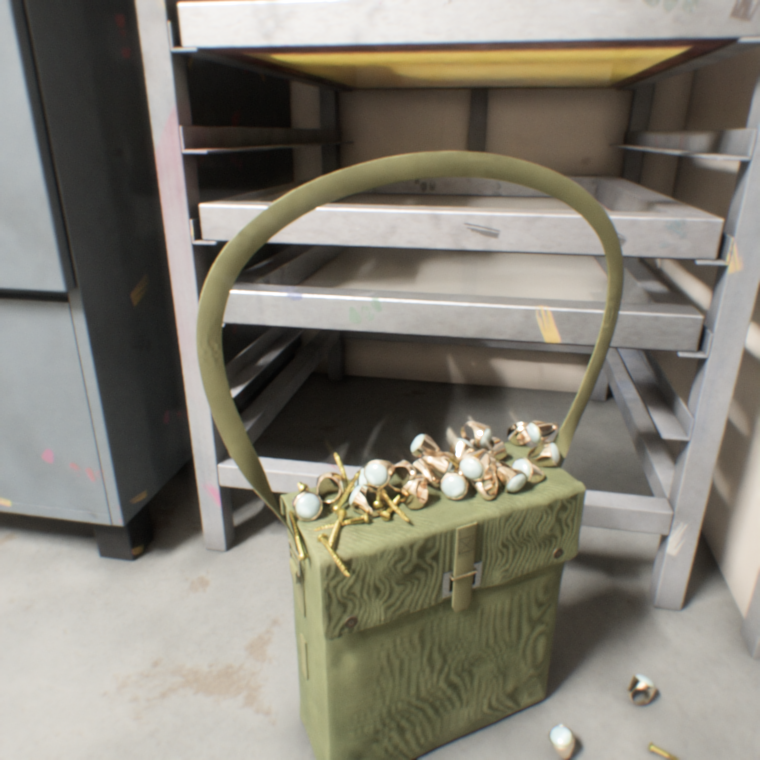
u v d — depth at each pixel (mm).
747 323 571
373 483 455
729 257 553
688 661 634
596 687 604
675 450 985
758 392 698
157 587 732
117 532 762
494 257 1046
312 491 480
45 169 565
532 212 583
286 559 782
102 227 649
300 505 438
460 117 1137
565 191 441
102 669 620
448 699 518
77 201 608
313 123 1190
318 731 491
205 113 850
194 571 759
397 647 466
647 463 780
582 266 980
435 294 652
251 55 626
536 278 897
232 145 715
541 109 1108
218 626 675
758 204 533
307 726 521
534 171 424
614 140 1105
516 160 415
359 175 372
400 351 1332
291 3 547
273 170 1114
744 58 817
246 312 668
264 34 561
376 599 435
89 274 634
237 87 943
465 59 648
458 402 1239
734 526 735
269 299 657
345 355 1360
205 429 729
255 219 355
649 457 773
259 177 1053
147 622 680
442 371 1331
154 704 583
